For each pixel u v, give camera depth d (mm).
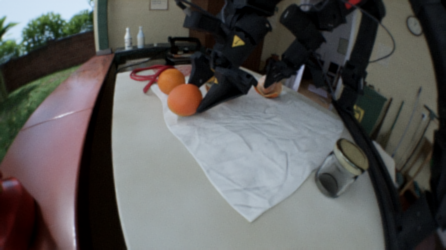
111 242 205
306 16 220
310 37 246
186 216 131
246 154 208
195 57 269
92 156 288
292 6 226
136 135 224
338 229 106
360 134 243
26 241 52
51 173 153
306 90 3425
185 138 224
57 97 388
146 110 290
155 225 119
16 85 3441
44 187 130
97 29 1225
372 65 1169
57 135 227
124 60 1618
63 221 106
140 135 225
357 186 152
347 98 337
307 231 113
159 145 210
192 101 242
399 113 897
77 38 4758
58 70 4940
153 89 381
